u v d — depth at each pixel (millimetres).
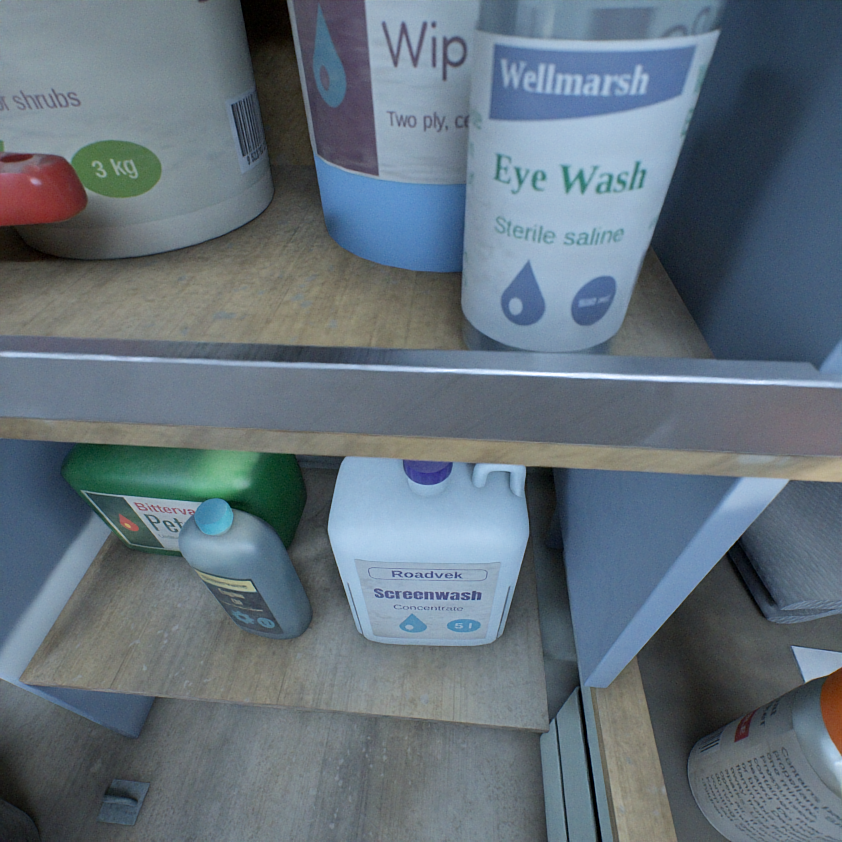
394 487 436
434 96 214
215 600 618
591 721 494
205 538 443
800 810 250
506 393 162
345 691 539
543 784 710
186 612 607
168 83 249
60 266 290
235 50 279
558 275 166
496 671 550
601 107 129
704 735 369
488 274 180
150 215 280
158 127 256
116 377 173
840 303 144
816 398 152
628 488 312
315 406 175
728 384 151
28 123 236
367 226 272
